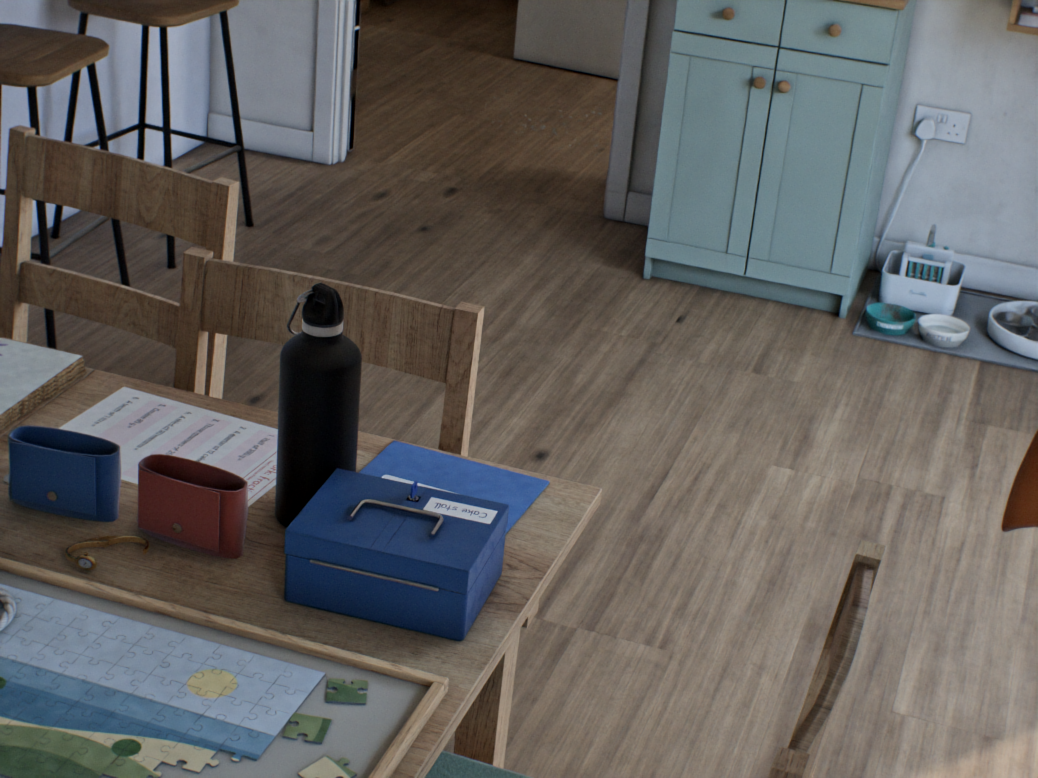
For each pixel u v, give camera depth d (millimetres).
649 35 5075
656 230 4803
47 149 2814
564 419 4053
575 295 4740
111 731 1643
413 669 1762
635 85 5128
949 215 4988
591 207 5394
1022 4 4715
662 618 3321
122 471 2110
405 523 1881
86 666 1733
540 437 3960
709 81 4606
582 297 4731
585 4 6676
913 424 4184
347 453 1988
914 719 3093
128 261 4694
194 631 1807
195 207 2714
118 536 1967
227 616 1849
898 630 3352
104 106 5009
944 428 4179
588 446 3940
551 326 4535
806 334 4628
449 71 6656
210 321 2430
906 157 4966
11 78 3886
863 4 4412
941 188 4967
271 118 5568
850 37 4447
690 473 3863
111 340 4236
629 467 3864
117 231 4383
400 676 1759
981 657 3291
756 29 4516
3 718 1648
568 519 2096
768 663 3214
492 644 1843
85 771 1588
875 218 4985
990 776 2962
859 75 4471
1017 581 3557
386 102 6220
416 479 2146
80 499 1979
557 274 4867
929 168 4957
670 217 4780
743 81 4577
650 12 5049
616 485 3784
